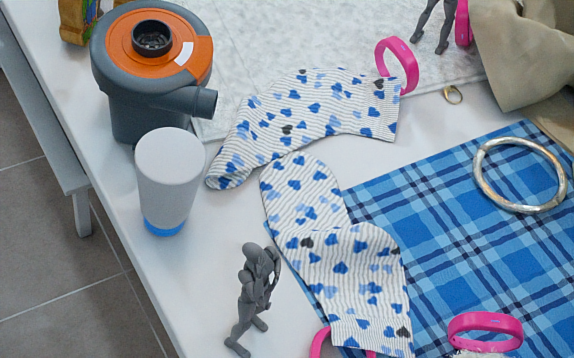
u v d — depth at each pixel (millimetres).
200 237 845
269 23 1014
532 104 967
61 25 939
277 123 926
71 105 917
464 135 957
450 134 956
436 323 821
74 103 919
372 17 1040
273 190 881
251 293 686
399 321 812
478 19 965
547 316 840
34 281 1681
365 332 788
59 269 1701
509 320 765
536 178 934
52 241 1735
